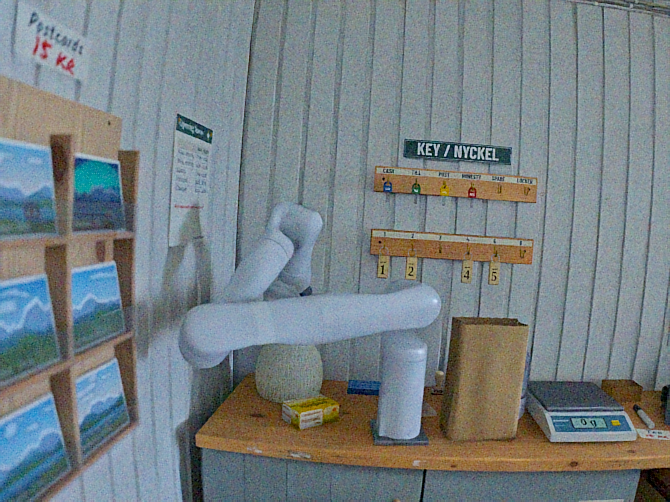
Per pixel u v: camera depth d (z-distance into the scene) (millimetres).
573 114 1310
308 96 1348
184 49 908
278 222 971
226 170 1261
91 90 608
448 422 1010
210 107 1084
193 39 937
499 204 1333
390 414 994
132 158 681
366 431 1045
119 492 724
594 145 1305
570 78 1296
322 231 1364
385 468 959
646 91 1284
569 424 1009
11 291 458
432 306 971
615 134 1299
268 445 948
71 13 534
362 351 1381
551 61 1296
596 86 1293
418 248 1329
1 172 427
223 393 1316
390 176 1320
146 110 779
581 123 1303
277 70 1347
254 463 974
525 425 1095
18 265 480
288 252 933
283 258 921
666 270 1324
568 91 1299
